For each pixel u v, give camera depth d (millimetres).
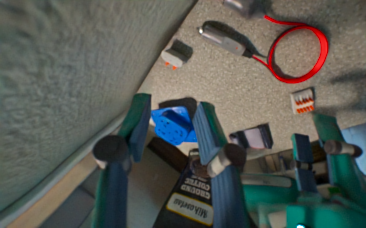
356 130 810
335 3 95
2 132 61
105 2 62
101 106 189
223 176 57
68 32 58
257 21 136
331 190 636
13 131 67
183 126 242
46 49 53
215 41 155
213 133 70
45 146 117
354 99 132
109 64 121
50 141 121
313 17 109
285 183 302
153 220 1649
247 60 169
